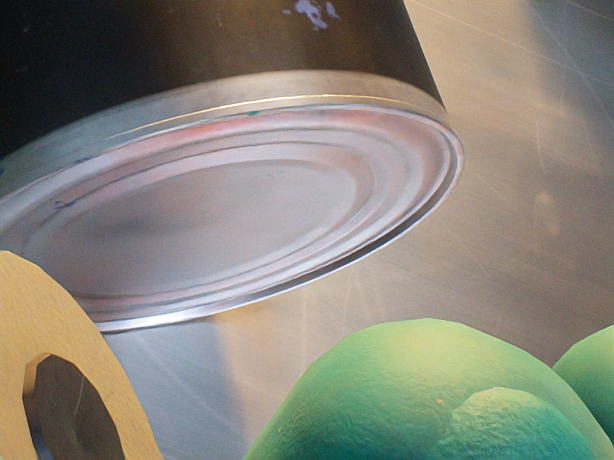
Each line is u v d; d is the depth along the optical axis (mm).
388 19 198
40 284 64
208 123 172
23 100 182
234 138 182
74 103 178
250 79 175
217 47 177
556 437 72
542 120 314
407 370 75
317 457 75
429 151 205
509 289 286
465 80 315
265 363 262
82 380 62
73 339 64
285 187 207
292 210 218
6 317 59
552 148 310
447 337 79
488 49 322
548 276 291
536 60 324
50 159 176
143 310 251
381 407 74
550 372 80
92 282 229
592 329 286
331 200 218
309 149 194
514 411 72
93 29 181
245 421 255
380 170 210
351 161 203
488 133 308
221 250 229
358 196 218
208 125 176
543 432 72
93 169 180
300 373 263
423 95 194
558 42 329
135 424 66
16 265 63
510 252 291
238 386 258
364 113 185
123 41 179
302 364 264
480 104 312
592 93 323
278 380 261
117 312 249
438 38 320
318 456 75
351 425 74
